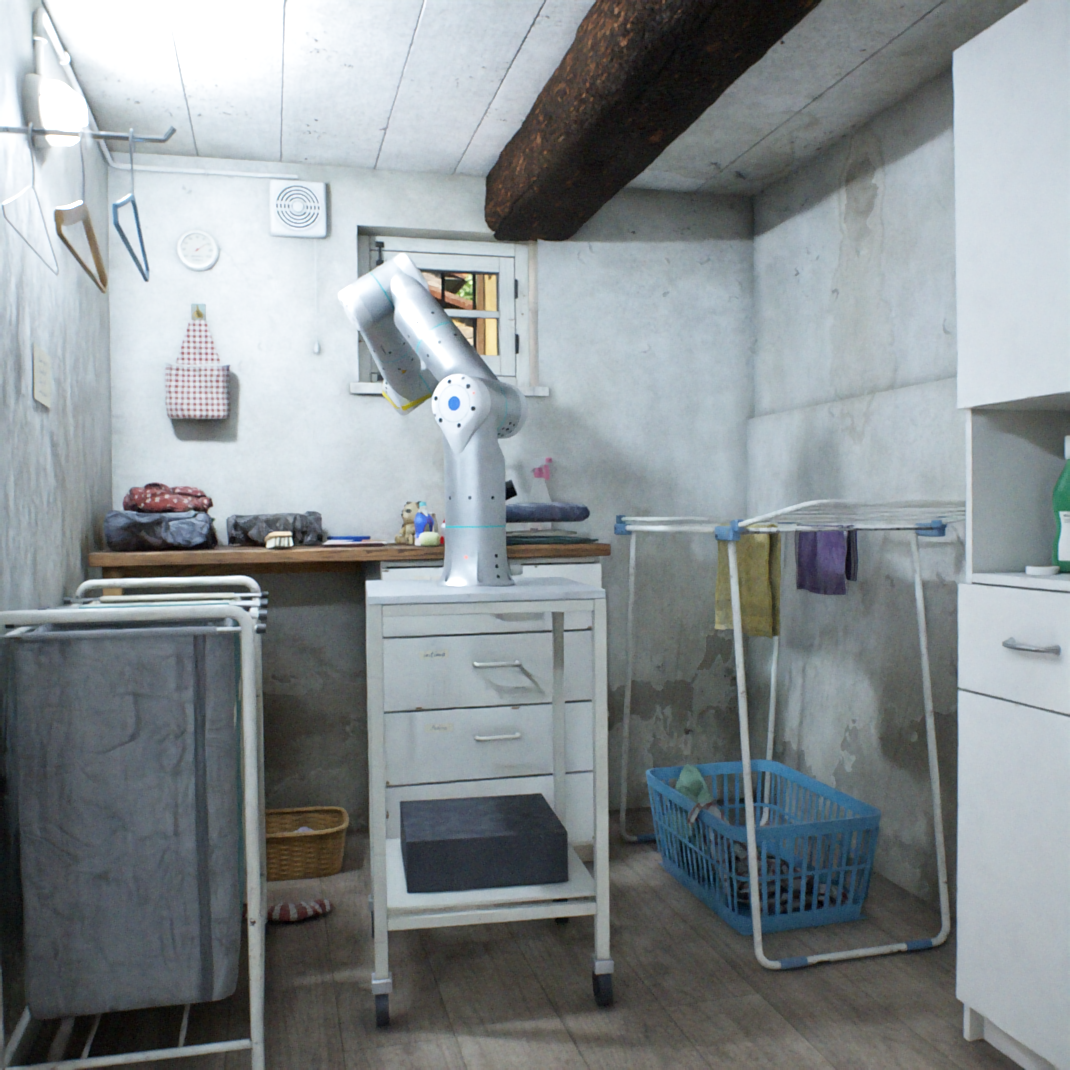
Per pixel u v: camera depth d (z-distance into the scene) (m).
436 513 3.091
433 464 3.086
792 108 2.592
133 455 2.873
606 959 1.946
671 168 3.046
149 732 1.545
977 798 1.736
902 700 2.528
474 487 2.038
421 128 2.706
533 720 2.673
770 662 3.206
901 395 2.510
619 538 3.240
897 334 2.572
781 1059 1.743
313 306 2.990
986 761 1.712
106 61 2.274
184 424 2.906
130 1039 1.828
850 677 2.755
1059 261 1.533
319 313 2.994
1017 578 1.660
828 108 2.592
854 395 2.771
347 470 3.023
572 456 3.195
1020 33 1.599
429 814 2.123
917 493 2.457
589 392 3.205
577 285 3.190
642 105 2.123
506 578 2.067
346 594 3.028
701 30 1.784
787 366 3.130
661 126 2.231
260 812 2.287
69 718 1.515
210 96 2.479
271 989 2.026
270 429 2.966
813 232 2.966
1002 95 1.644
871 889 2.527
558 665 2.332
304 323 2.983
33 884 1.506
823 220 2.910
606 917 1.943
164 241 2.884
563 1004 1.955
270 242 2.957
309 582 3.001
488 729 2.643
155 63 2.291
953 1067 1.704
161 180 2.879
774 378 3.212
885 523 2.591
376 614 1.857
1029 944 1.614
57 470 2.124
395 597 1.863
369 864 2.758
